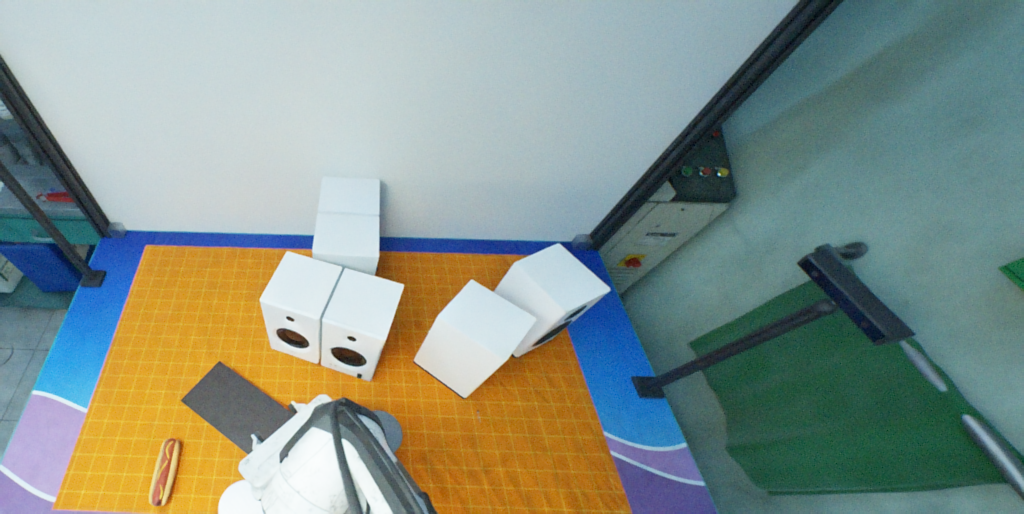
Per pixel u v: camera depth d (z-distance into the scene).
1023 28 0.682
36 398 0.907
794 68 1.019
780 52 0.687
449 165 0.949
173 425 0.873
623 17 0.673
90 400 0.905
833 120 0.936
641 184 0.963
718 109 0.772
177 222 1.156
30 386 1.848
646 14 0.668
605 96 0.792
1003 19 0.703
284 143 0.912
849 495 0.881
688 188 1.118
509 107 0.818
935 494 0.758
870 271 0.861
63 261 1.731
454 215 1.094
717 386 1.104
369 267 0.874
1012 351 0.680
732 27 0.681
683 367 0.819
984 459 0.667
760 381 1.005
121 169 0.993
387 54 0.737
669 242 1.273
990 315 0.704
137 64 0.768
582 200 1.031
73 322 1.017
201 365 0.952
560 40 0.707
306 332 0.822
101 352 0.971
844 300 0.567
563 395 0.912
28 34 0.728
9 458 0.836
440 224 1.127
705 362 0.773
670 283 1.361
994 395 0.696
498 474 0.819
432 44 0.720
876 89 0.864
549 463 0.831
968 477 0.686
